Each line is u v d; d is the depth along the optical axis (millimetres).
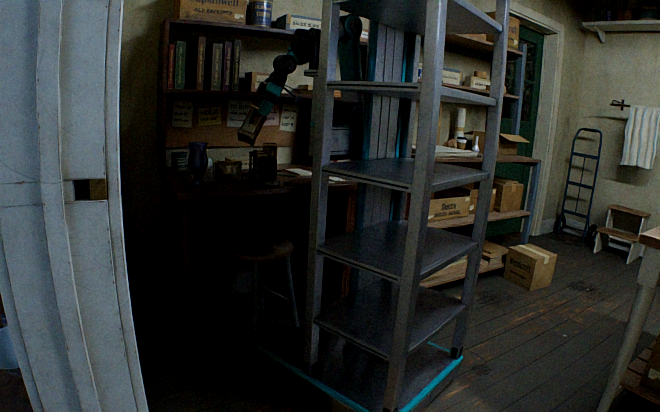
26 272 472
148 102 1858
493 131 1361
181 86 1753
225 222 2218
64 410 533
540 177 3764
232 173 1743
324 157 1250
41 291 488
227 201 2197
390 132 1545
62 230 479
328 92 1203
